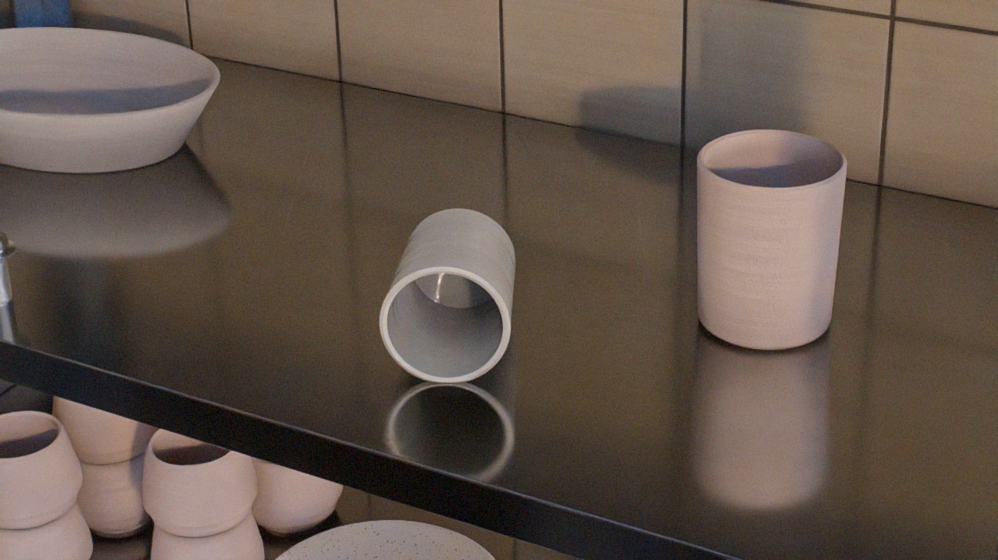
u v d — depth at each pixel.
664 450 0.977
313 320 1.115
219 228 1.233
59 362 1.084
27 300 1.147
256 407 1.026
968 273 1.150
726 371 1.049
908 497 0.933
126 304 1.139
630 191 1.270
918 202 1.243
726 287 1.058
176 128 1.309
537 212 1.243
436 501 0.976
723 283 1.058
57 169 1.317
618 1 1.326
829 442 0.981
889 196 1.253
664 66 1.330
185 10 1.536
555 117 1.395
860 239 1.196
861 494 0.936
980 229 1.204
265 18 1.496
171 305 1.136
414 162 1.323
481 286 1.112
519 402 1.024
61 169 1.316
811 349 1.069
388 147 1.348
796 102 1.288
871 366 1.050
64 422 1.485
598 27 1.344
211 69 1.347
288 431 1.011
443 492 0.971
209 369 1.065
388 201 1.264
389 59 1.450
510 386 1.040
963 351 1.063
